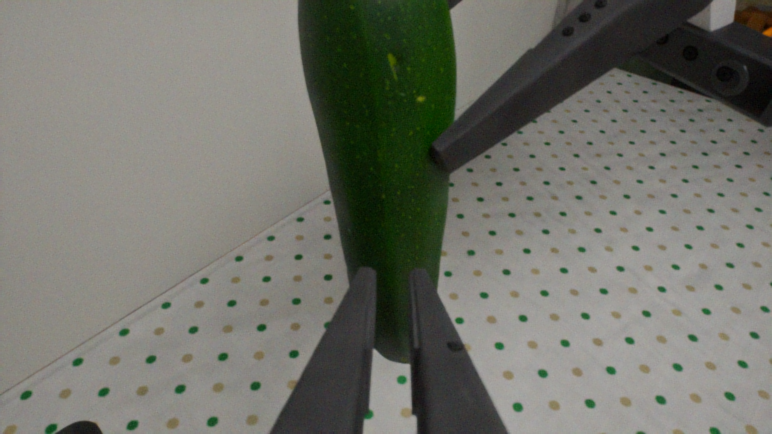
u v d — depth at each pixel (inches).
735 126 31.27
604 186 26.34
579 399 17.39
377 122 6.80
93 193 16.32
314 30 6.50
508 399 17.32
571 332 19.45
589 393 17.57
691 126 31.10
